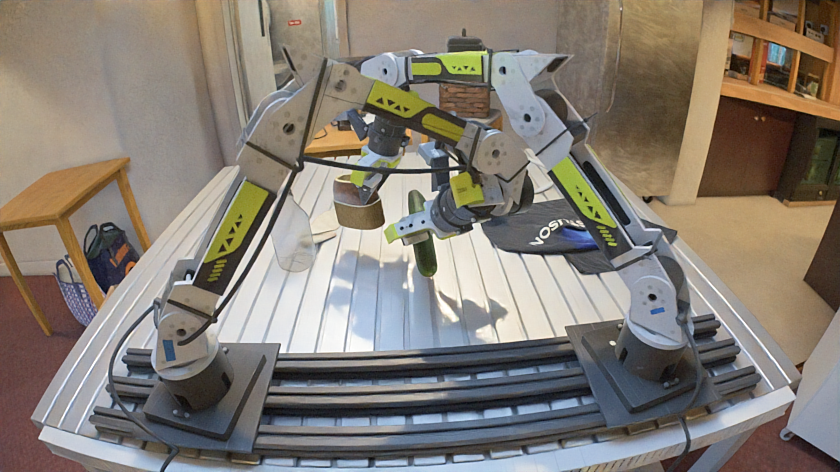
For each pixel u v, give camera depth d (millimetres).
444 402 491
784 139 2519
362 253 835
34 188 1451
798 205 2656
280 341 615
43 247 1925
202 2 2347
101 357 551
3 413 1045
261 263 808
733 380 469
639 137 2281
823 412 864
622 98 2144
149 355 537
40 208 1218
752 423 450
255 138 350
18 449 927
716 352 514
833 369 828
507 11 2618
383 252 859
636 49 1991
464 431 450
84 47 1395
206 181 2694
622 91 2121
